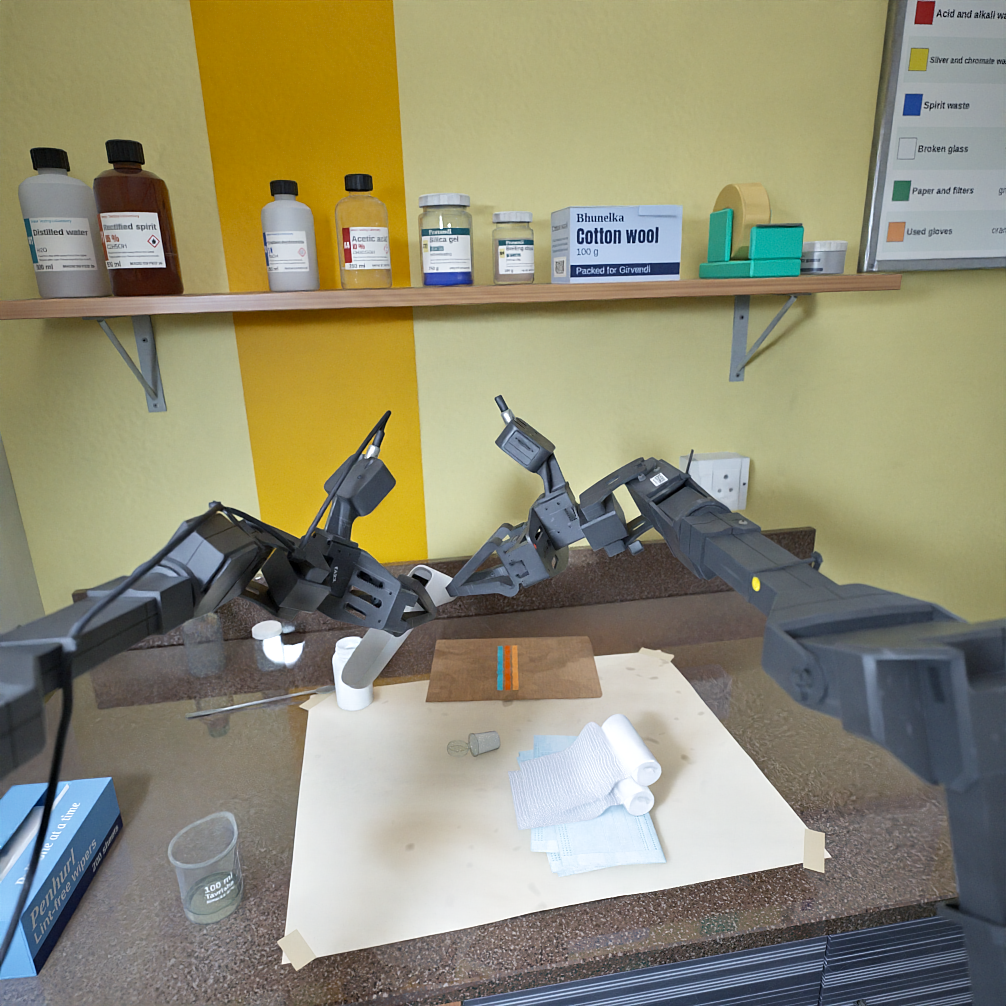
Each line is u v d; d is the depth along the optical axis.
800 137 1.044
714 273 1.001
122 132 0.904
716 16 0.978
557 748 0.801
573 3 0.944
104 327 0.837
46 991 0.559
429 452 1.092
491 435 1.100
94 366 0.980
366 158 0.957
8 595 0.969
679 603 1.186
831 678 0.330
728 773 0.780
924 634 0.338
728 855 0.671
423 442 1.086
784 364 1.145
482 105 0.963
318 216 0.968
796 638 0.371
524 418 1.101
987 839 0.280
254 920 0.617
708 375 1.129
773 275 0.909
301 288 0.911
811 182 1.066
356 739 0.856
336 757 0.825
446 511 1.125
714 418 1.153
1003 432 1.250
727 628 1.099
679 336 1.103
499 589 0.643
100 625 0.361
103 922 0.619
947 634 0.311
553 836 0.684
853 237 1.102
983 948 0.287
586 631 1.102
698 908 0.616
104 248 0.814
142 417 1.009
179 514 1.058
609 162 1.011
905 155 1.063
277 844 0.700
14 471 1.003
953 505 1.278
